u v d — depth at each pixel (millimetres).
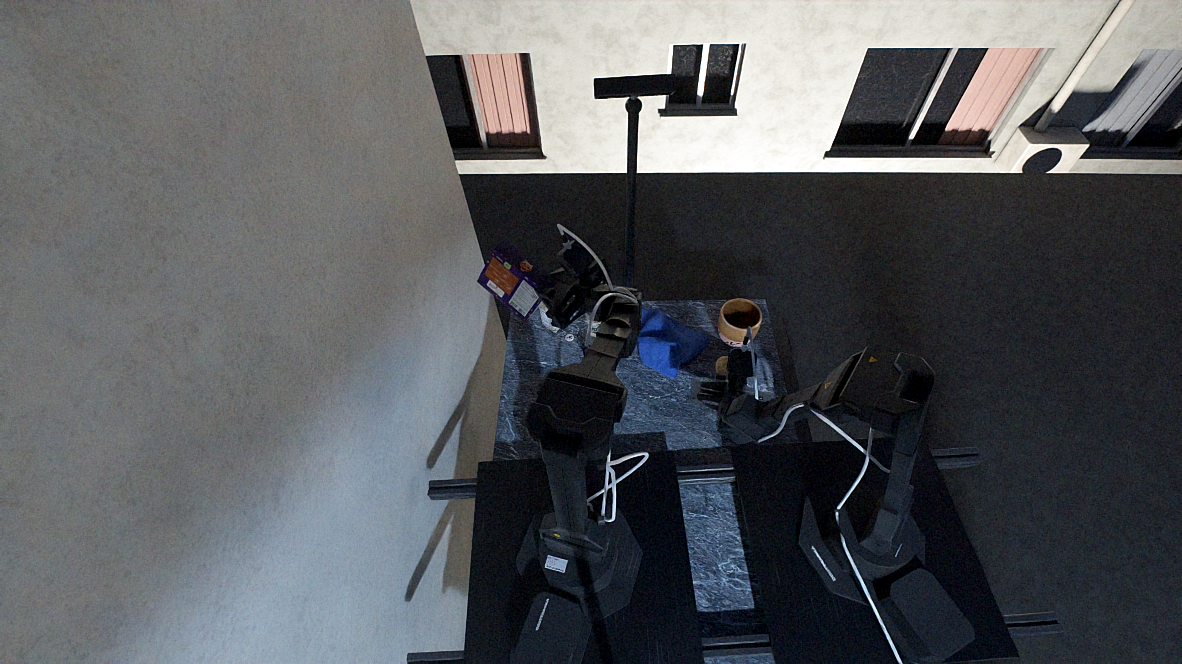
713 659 856
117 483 411
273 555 604
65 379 370
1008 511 1772
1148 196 2639
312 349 681
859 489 961
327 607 718
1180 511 1742
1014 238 2503
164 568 455
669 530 943
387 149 894
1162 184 2688
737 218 2655
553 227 2670
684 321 1256
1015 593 1626
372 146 839
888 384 622
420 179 1045
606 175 2892
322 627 706
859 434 1959
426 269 1084
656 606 872
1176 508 1749
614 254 2544
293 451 642
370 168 834
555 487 655
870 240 2531
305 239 663
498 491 997
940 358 2134
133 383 425
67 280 371
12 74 332
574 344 1230
